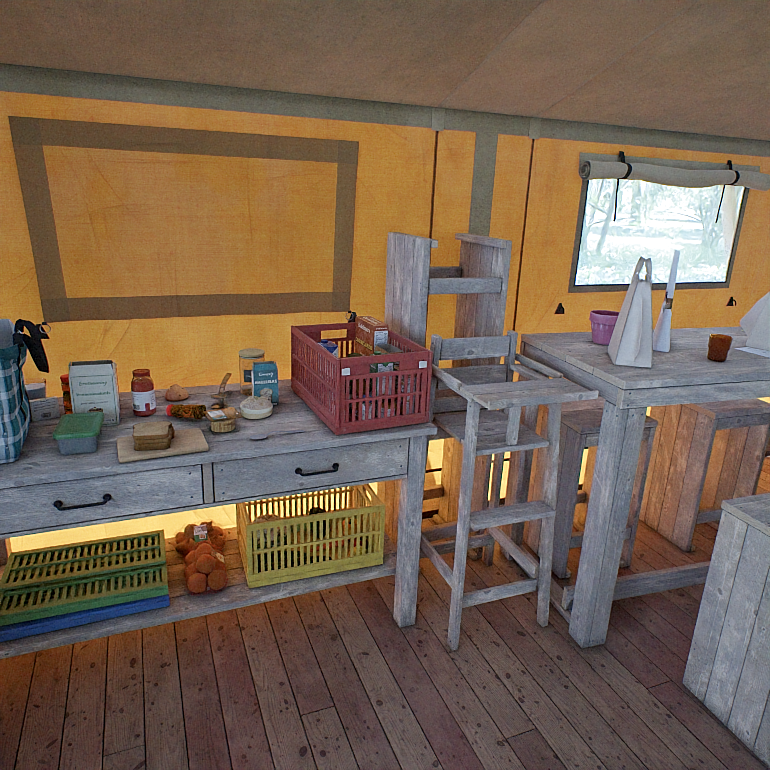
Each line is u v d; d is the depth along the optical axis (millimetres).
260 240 2456
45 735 1883
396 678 2161
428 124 2592
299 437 2031
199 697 2046
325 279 2610
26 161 2081
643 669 2251
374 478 2161
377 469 2147
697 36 2165
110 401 2032
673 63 2346
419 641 2343
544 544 2364
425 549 2556
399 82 2334
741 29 2125
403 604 2379
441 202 2725
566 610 2505
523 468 2742
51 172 2119
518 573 2790
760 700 1888
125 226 2256
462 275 2783
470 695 2102
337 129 2456
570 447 2624
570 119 2833
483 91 2471
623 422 2059
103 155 2163
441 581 2709
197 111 2246
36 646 1937
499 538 2656
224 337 2533
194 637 2314
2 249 2141
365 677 2159
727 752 1925
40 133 2074
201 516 2728
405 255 2470
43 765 1787
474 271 2678
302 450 1990
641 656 2314
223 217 2379
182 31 1868
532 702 2083
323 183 2487
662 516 3145
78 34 1845
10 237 2139
